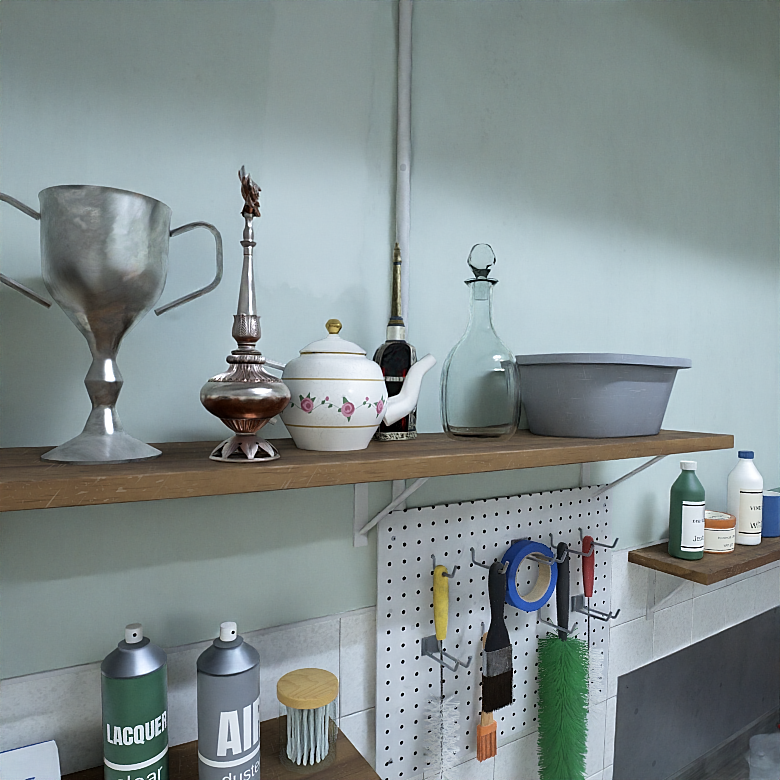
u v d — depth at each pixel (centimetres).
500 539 91.0
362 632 80.0
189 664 67.5
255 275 71.8
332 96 77.0
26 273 58.6
